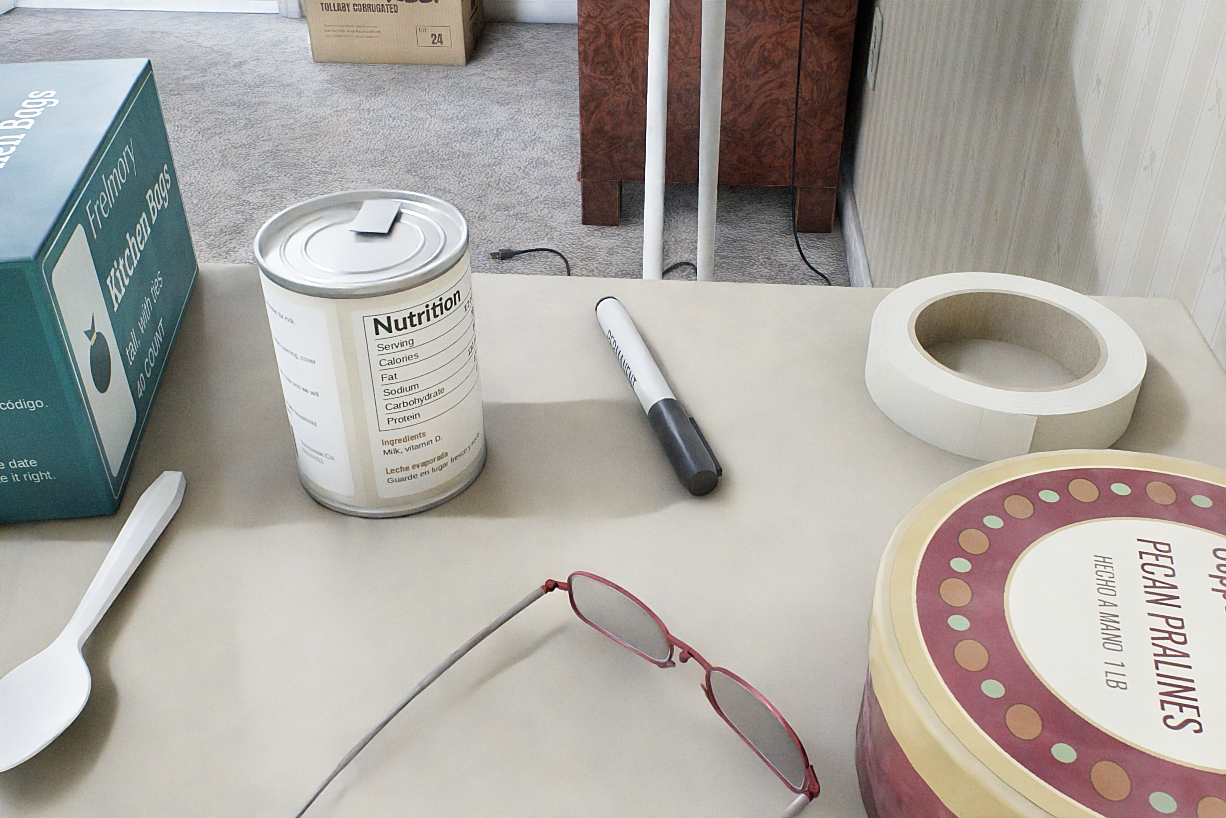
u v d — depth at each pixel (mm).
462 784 355
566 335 557
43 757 363
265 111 2671
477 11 3009
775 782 355
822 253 2129
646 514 454
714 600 416
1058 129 922
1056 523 349
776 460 480
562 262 2104
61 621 409
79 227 432
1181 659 306
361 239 429
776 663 393
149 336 510
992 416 467
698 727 372
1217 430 496
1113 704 294
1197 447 487
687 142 2110
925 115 1480
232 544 440
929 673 303
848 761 361
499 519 451
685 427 474
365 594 419
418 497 451
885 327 515
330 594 419
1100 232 815
